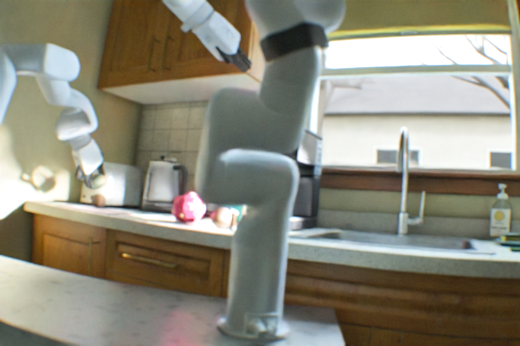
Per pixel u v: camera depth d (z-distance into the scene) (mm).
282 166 644
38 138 1439
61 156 1548
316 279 907
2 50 815
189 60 1478
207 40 928
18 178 1357
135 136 1958
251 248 621
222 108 560
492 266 695
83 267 1251
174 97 1792
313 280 910
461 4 1370
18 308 570
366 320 835
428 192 1333
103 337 530
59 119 1182
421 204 1280
